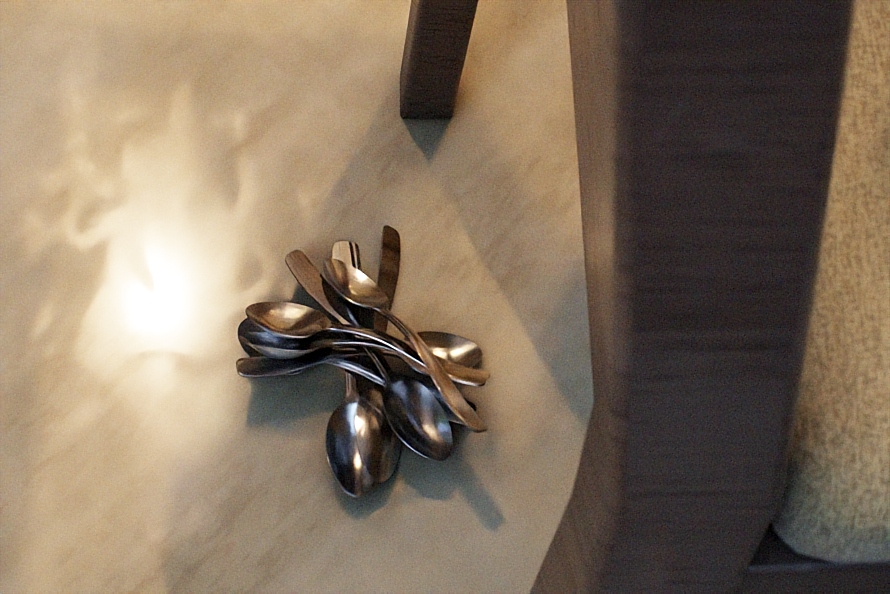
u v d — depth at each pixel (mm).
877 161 385
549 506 840
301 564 818
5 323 867
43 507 822
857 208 379
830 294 370
